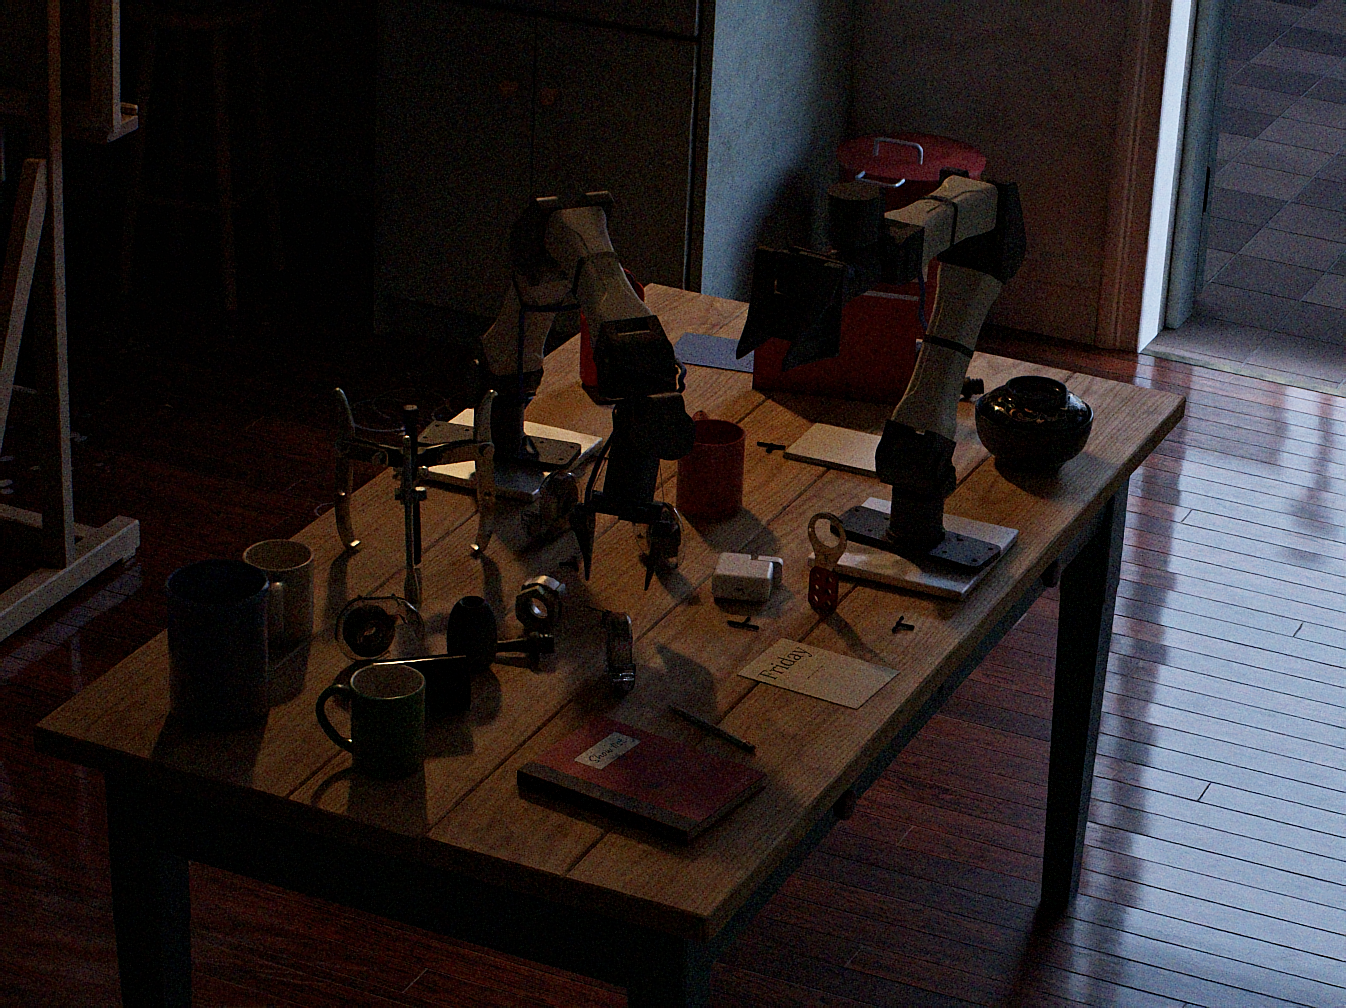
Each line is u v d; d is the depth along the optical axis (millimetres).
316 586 3805
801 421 4340
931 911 4742
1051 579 4203
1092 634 4585
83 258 6706
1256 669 5499
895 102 6661
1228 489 6132
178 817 3530
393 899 3470
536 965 4524
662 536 3678
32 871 4608
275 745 3471
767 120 6278
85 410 6028
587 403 4336
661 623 3797
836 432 4297
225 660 3445
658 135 6042
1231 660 5520
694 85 5988
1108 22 6441
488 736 3529
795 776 3512
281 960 4473
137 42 6896
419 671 3522
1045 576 4204
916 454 3903
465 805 3397
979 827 4964
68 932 4479
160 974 3624
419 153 6228
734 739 3560
